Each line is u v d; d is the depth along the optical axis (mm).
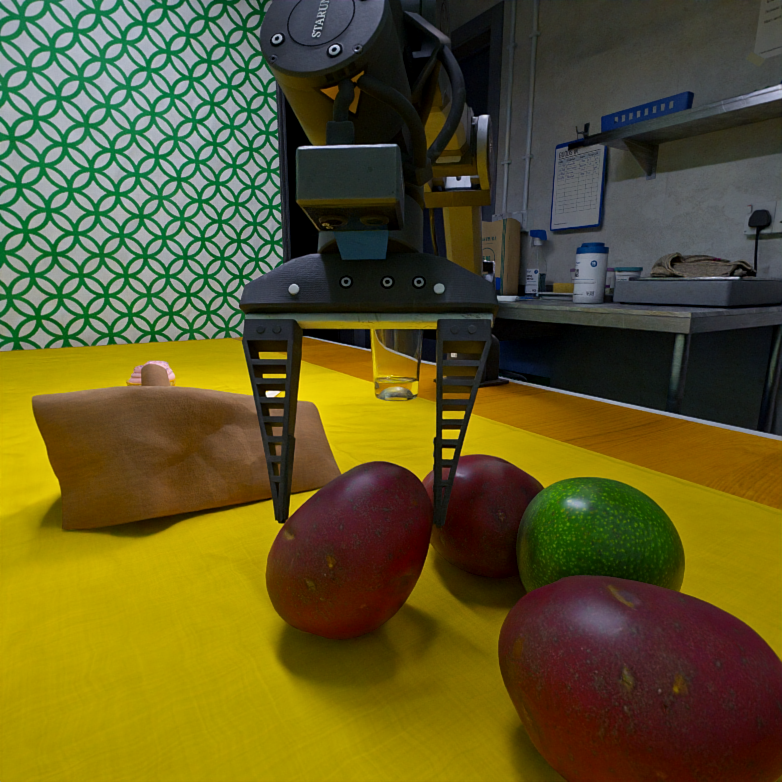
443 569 295
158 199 1337
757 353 1505
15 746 182
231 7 1351
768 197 1438
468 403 251
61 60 1176
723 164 1521
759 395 1514
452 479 246
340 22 213
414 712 197
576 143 1870
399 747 182
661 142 1649
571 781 150
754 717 136
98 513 333
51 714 196
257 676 215
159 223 1349
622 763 136
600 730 139
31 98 1158
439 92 303
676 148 1626
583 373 2013
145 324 1374
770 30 1388
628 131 1507
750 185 1470
